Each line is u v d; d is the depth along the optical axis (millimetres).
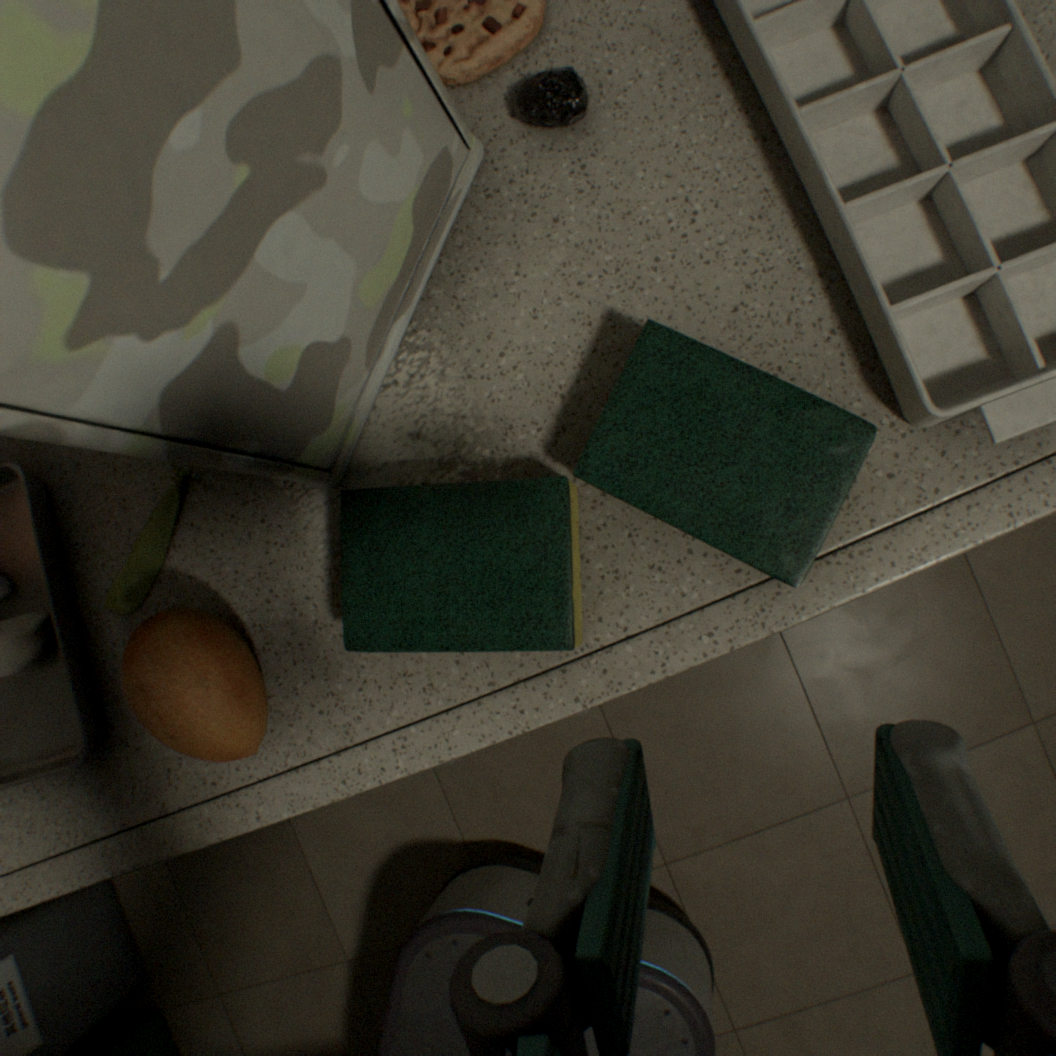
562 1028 83
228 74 176
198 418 233
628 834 107
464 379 340
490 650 300
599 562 325
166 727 305
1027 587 1021
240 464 270
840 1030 1057
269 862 1266
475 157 333
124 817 375
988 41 270
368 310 296
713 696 1115
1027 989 70
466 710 336
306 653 353
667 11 324
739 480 282
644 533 321
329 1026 1236
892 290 297
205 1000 1291
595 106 330
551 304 332
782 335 310
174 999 1306
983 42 270
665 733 1128
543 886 99
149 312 188
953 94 293
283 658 356
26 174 140
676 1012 859
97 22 139
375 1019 1218
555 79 307
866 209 286
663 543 319
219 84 175
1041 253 263
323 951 1241
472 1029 80
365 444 349
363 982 1224
